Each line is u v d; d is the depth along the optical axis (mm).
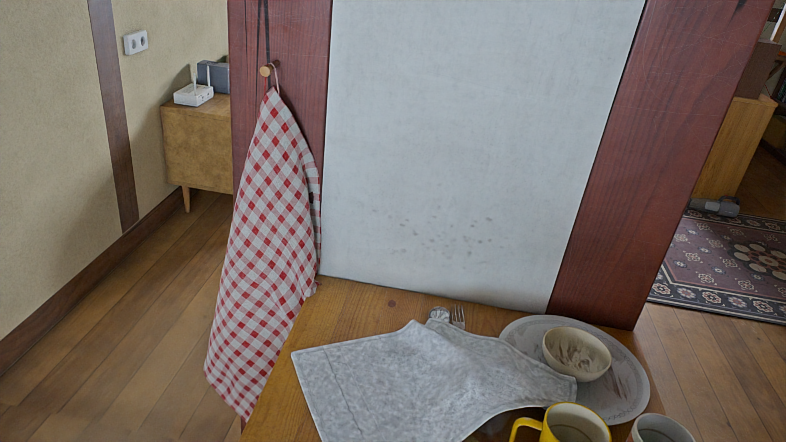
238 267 1059
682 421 2099
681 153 909
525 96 901
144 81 2490
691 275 3039
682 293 2869
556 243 1021
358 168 1006
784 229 3708
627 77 864
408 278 1106
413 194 1015
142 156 2581
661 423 775
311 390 854
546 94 894
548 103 901
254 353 1144
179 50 2753
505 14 846
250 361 1153
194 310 2326
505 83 895
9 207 1825
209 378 1247
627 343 1050
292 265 1042
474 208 1011
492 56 878
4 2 1667
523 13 841
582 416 742
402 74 912
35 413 1800
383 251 1084
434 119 941
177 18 2681
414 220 1041
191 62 2898
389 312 1048
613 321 1086
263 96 965
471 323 1048
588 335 971
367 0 864
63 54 1952
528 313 1096
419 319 1041
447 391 826
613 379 947
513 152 949
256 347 1137
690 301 2813
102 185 2311
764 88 5288
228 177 2789
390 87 925
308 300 1051
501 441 817
